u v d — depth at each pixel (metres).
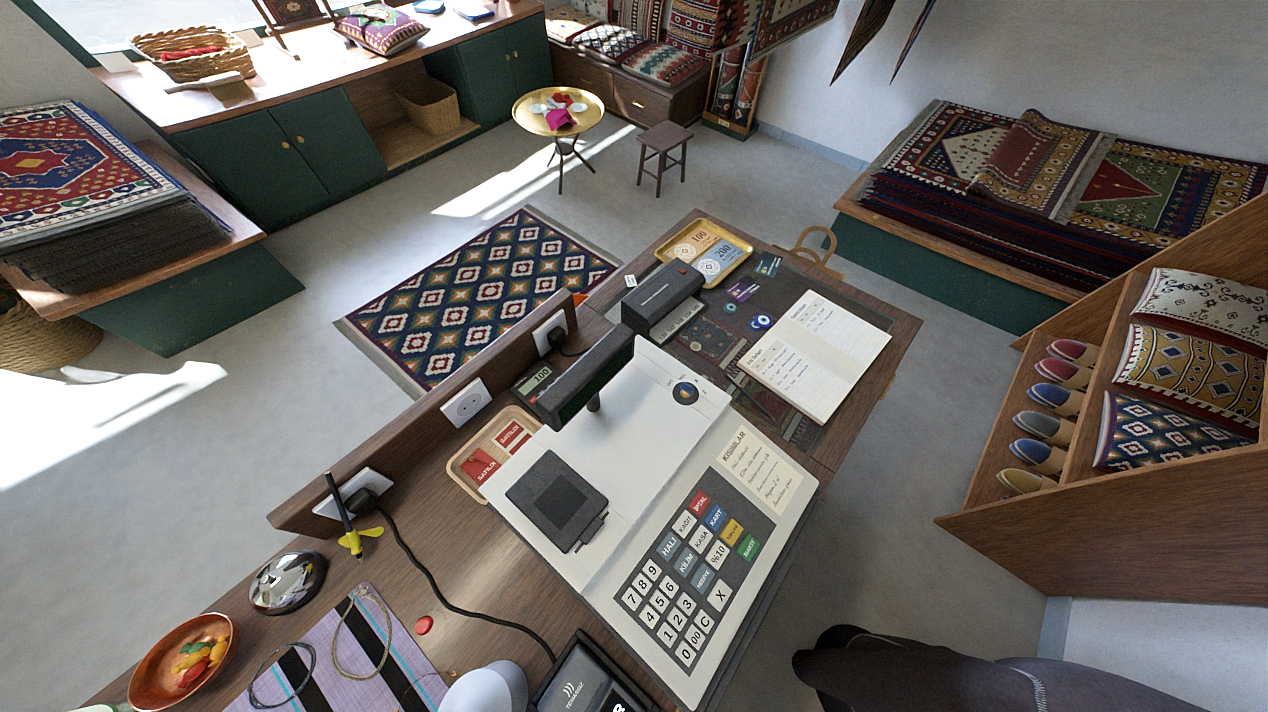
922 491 1.641
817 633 1.379
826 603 1.425
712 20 2.733
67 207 1.576
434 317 2.058
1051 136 2.049
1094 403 1.305
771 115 2.954
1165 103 1.976
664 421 0.601
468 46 2.544
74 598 1.428
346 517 0.628
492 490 0.542
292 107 2.093
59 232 1.520
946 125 2.158
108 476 1.627
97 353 1.910
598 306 0.961
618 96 2.960
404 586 0.645
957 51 2.209
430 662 0.596
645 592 0.510
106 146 1.773
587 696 0.527
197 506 1.567
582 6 3.232
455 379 0.715
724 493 0.584
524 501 0.524
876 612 1.417
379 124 2.816
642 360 0.659
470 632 0.615
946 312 2.147
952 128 2.142
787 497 0.600
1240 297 1.406
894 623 1.403
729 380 0.854
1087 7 1.932
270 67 2.172
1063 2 1.955
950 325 2.101
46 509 1.570
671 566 0.532
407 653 0.599
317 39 2.361
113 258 1.622
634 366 0.653
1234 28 1.807
